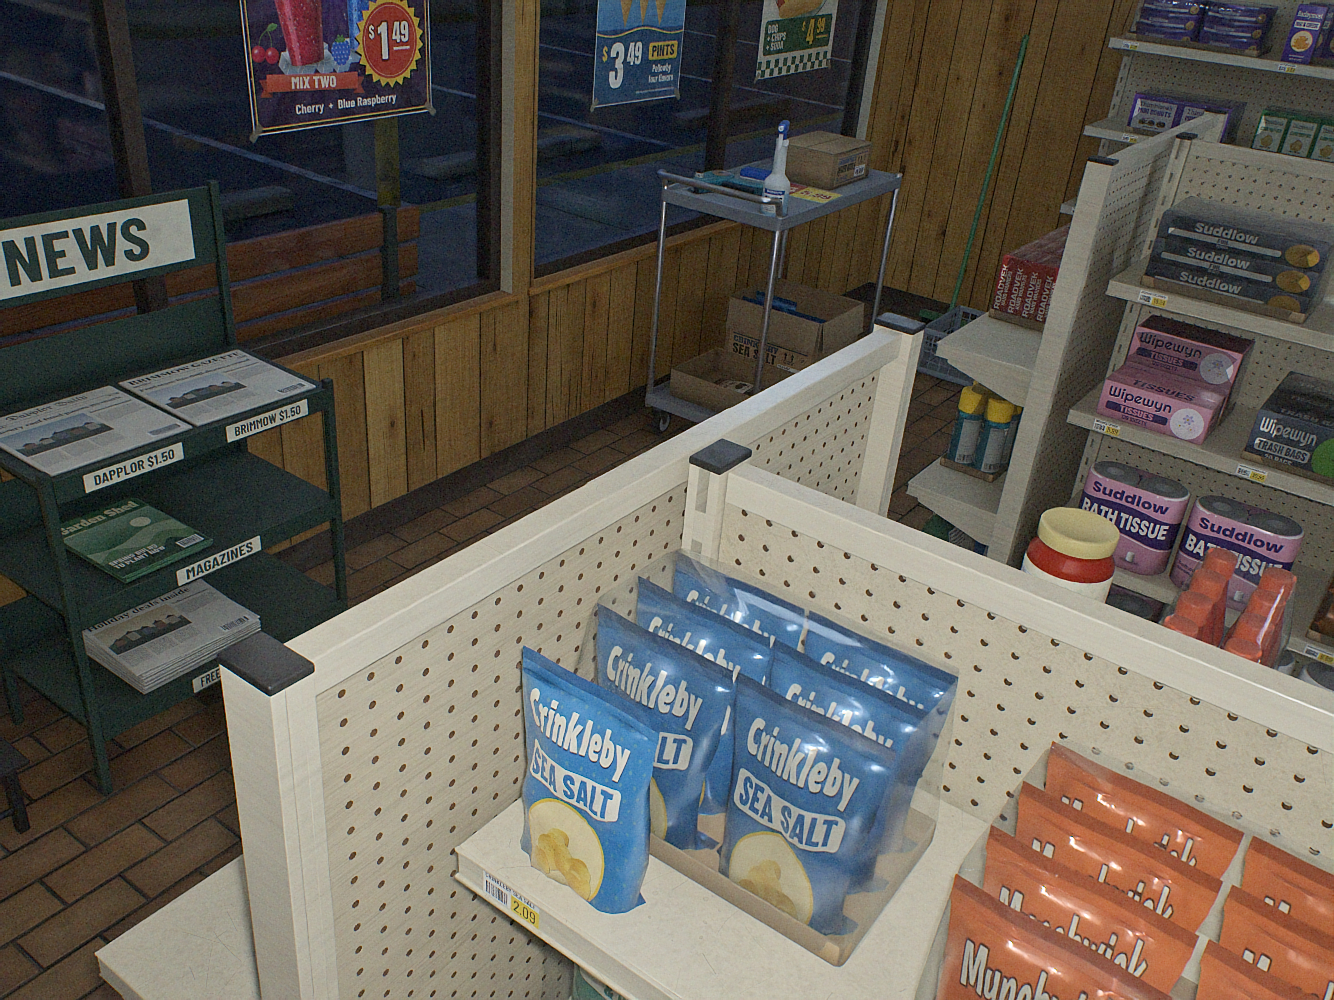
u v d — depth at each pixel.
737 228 4.470
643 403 4.373
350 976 0.921
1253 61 4.094
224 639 2.605
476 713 0.935
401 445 3.390
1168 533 2.570
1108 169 2.265
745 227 4.538
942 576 0.910
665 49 3.860
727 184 3.829
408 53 3.008
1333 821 0.799
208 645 2.570
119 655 2.502
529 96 3.320
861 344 1.300
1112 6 4.621
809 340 4.153
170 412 2.397
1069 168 4.930
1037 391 2.509
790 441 1.242
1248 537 2.455
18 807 2.324
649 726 0.768
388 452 3.356
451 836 0.969
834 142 4.087
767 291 3.654
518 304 3.595
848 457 1.391
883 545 0.933
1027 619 0.879
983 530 2.731
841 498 1.419
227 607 2.683
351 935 0.903
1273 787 0.815
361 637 0.759
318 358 3.009
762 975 0.804
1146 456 2.872
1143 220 2.739
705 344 4.601
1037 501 2.873
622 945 0.816
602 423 4.195
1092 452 2.936
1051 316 2.433
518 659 0.958
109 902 2.225
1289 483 2.372
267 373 2.591
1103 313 2.744
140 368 2.569
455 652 0.883
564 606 0.987
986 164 5.130
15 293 2.289
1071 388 2.749
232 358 2.646
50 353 2.394
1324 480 2.345
